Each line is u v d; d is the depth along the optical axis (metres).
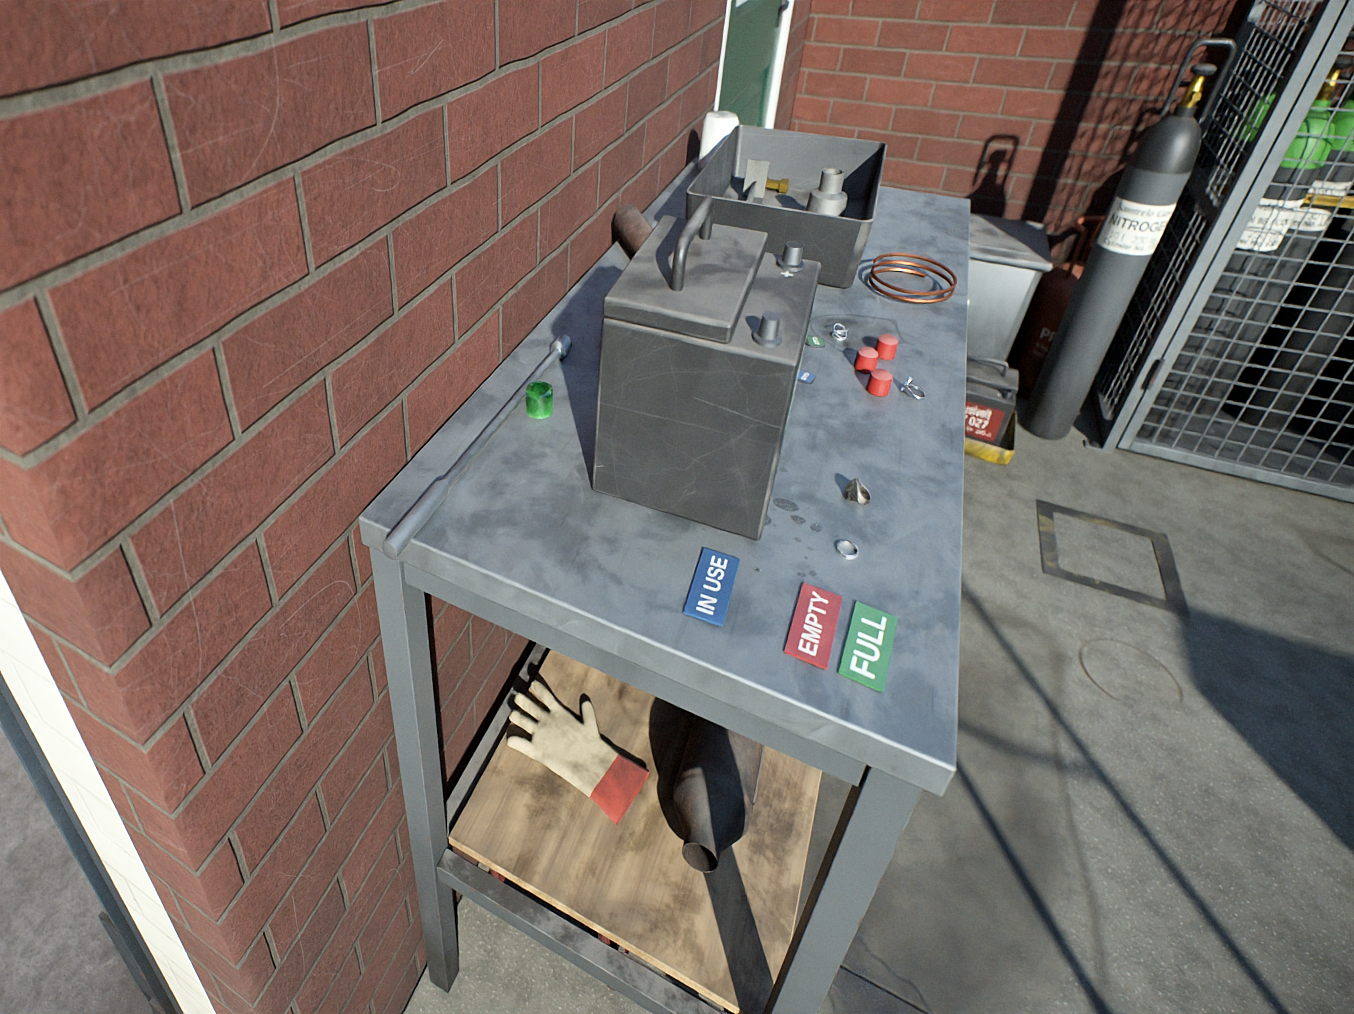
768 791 1.090
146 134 0.448
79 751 0.659
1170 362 2.136
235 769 0.669
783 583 0.647
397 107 0.661
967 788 1.488
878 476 0.757
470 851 1.034
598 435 0.709
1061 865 1.372
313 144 0.578
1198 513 2.097
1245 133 2.119
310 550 0.697
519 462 0.782
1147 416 2.336
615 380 0.672
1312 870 1.364
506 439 0.813
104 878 0.869
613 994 1.225
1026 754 1.542
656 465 0.695
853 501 0.728
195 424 0.536
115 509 0.490
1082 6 2.298
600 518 0.714
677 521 0.710
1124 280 2.087
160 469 0.516
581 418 0.841
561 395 0.878
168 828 0.629
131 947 1.018
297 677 0.725
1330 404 2.293
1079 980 1.232
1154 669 1.699
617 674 0.662
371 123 0.634
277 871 0.772
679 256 0.631
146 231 0.463
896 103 2.639
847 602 0.629
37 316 0.414
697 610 0.622
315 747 0.785
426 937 1.158
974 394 2.258
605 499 0.735
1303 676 1.681
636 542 0.689
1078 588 1.890
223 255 0.523
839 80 2.692
